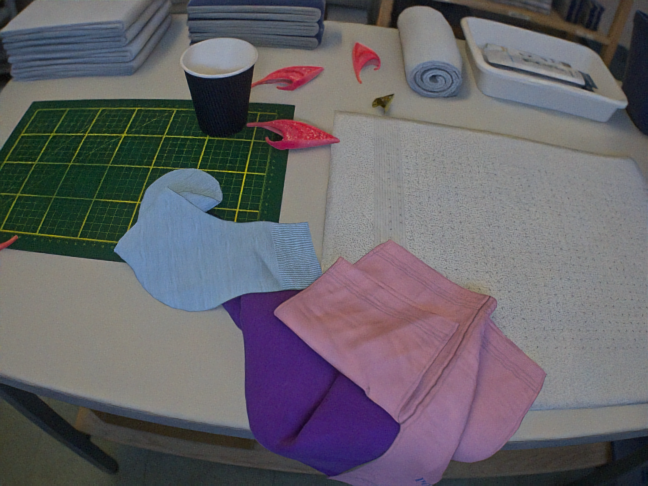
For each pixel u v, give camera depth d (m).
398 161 0.514
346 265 0.417
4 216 0.442
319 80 0.611
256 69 0.621
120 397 0.344
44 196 0.461
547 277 0.433
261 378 0.349
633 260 0.454
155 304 0.399
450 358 0.356
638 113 0.603
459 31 1.674
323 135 0.521
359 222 0.458
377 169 0.504
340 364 0.342
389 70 0.640
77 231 0.436
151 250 0.416
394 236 0.451
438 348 0.365
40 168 0.487
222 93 0.472
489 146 0.544
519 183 0.511
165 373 0.361
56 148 0.508
